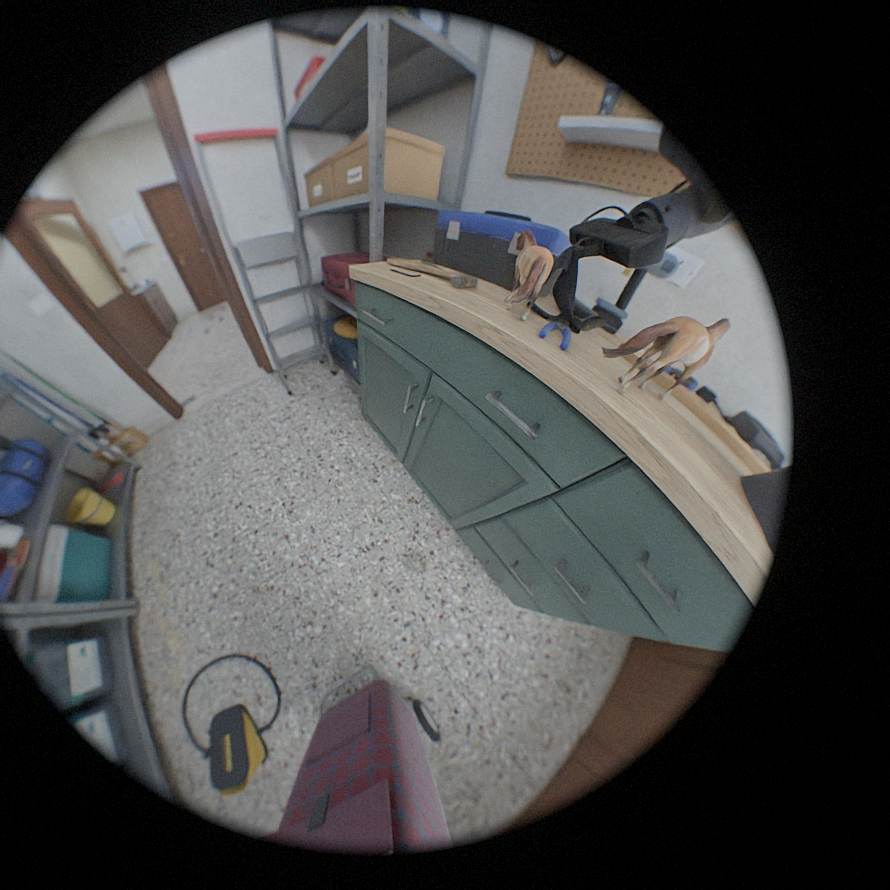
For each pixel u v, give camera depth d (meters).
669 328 0.107
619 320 0.302
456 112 0.309
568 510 0.286
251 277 0.993
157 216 1.508
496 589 0.686
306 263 0.962
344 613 0.660
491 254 0.406
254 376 1.559
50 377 0.506
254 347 1.388
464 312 0.309
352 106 0.388
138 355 1.652
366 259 0.829
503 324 0.274
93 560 0.487
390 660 0.548
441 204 0.511
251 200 0.681
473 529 0.637
